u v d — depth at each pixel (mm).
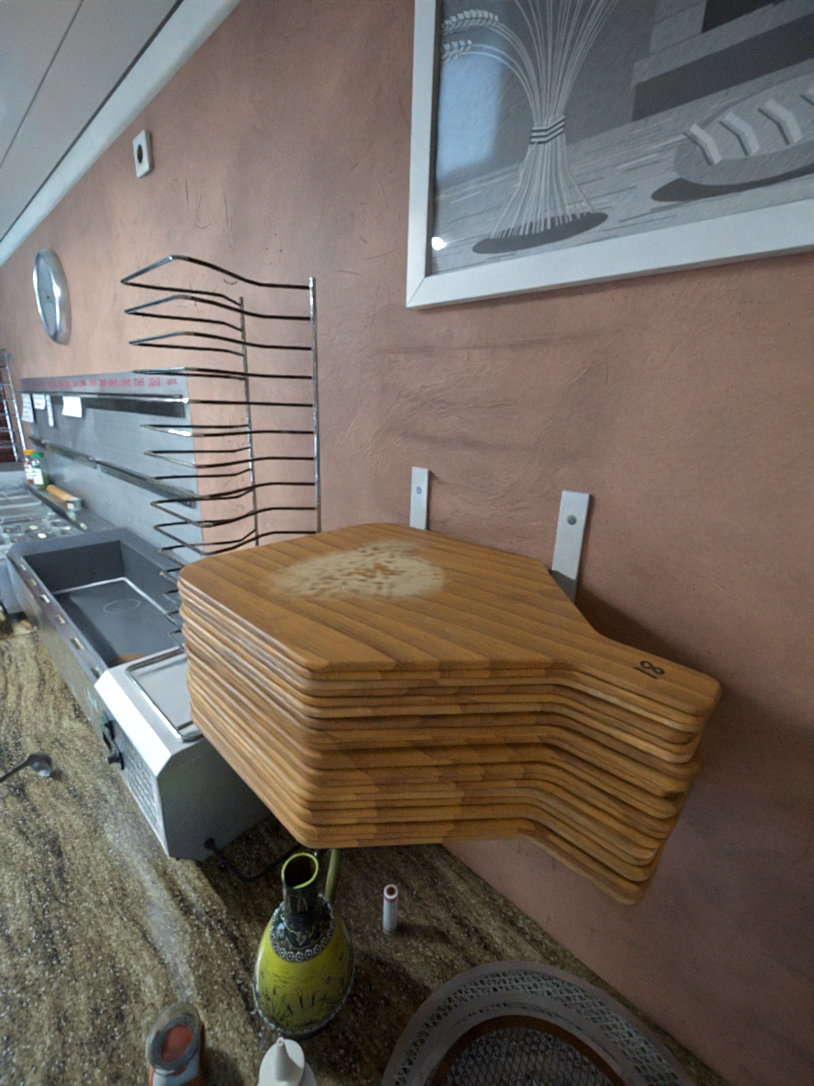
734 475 455
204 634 474
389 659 353
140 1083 561
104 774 1015
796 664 450
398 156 651
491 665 357
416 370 703
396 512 792
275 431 768
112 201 1364
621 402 513
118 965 676
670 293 462
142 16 914
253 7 795
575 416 551
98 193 1425
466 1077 575
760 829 500
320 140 747
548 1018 619
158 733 723
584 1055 581
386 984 664
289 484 796
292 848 853
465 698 370
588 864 380
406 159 643
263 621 407
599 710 353
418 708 368
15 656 1455
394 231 681
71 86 1130
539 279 527
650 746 334
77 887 781
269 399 994
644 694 328
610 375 515
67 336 1922
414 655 360
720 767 515
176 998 641
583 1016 631
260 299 946
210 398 1179
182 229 1111
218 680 472
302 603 446
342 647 368
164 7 891
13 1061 576
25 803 937
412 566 556
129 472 1656
